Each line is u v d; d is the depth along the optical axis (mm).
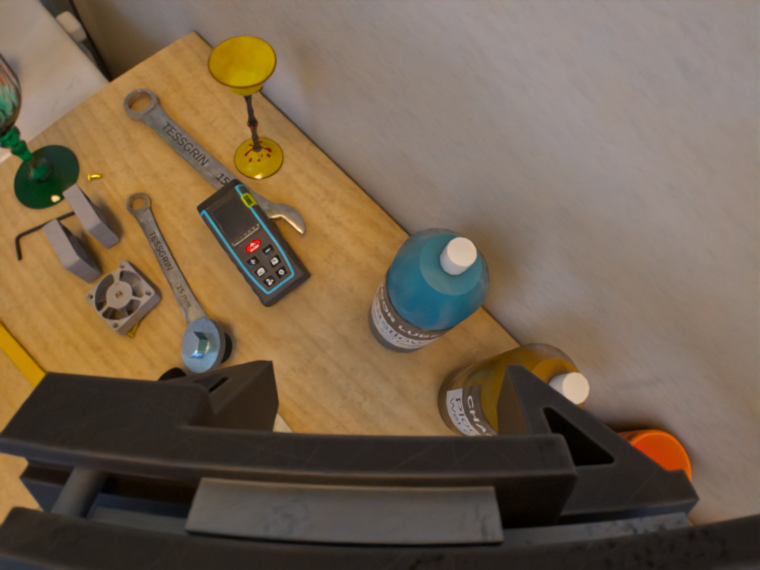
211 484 57
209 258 415
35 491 63
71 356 367
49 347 366
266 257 391
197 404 67
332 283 427
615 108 198
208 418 71
